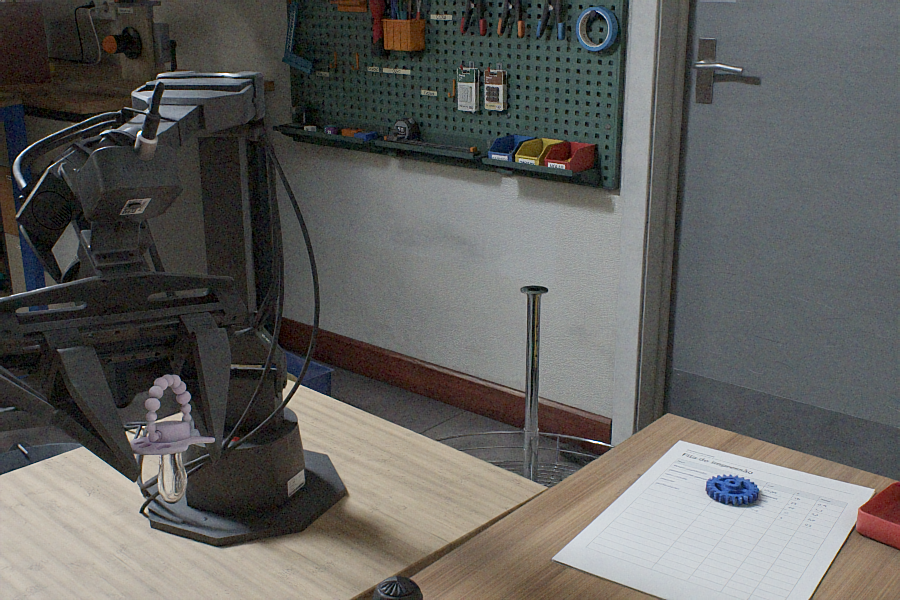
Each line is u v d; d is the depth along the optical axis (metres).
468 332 3.014
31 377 3.336
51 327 0.586
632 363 2.654
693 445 1.170
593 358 2.747
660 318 2.676
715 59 2.445
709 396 2.671
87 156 0.705
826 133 2.318
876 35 2.201
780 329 2.502
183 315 0.630
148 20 3.004
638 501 1.051
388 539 1.048
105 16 3.723
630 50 2.447
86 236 0.616
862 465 2.448
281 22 3.210
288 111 3.286
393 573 0.990
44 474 1.183
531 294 2.115
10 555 1.023
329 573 0.990
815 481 1.088
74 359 0.566
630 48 2.446
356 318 3.312
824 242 2.381
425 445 1.249
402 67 2.905
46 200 0.670
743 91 2.419
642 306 2.610
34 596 0.957
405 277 3.126
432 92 2.856
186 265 3.224
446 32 2.804
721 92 2.455
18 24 3.146
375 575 0.986
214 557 1.017
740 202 2.490
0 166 3.201
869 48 2.216
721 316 2.595
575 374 2.798
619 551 0.963
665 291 2.648
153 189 0.574
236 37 3.362
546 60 2.595
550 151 2.532
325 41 3.076
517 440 2.884
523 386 2.927
